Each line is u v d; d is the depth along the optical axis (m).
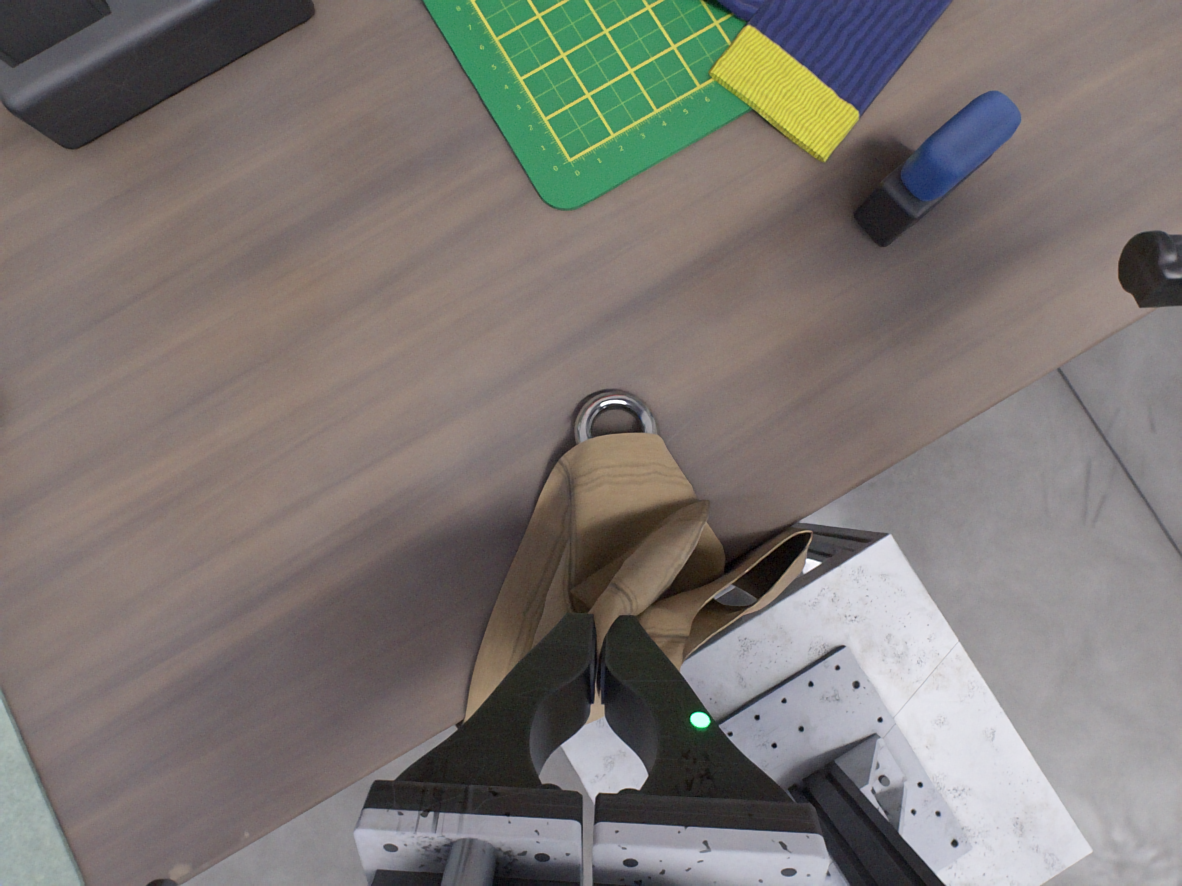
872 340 0.311
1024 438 1.194
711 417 0.309
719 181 0.320
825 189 0.318
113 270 0.323
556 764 1.163
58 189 0.328
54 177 0.328
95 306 0.322
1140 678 1.152
